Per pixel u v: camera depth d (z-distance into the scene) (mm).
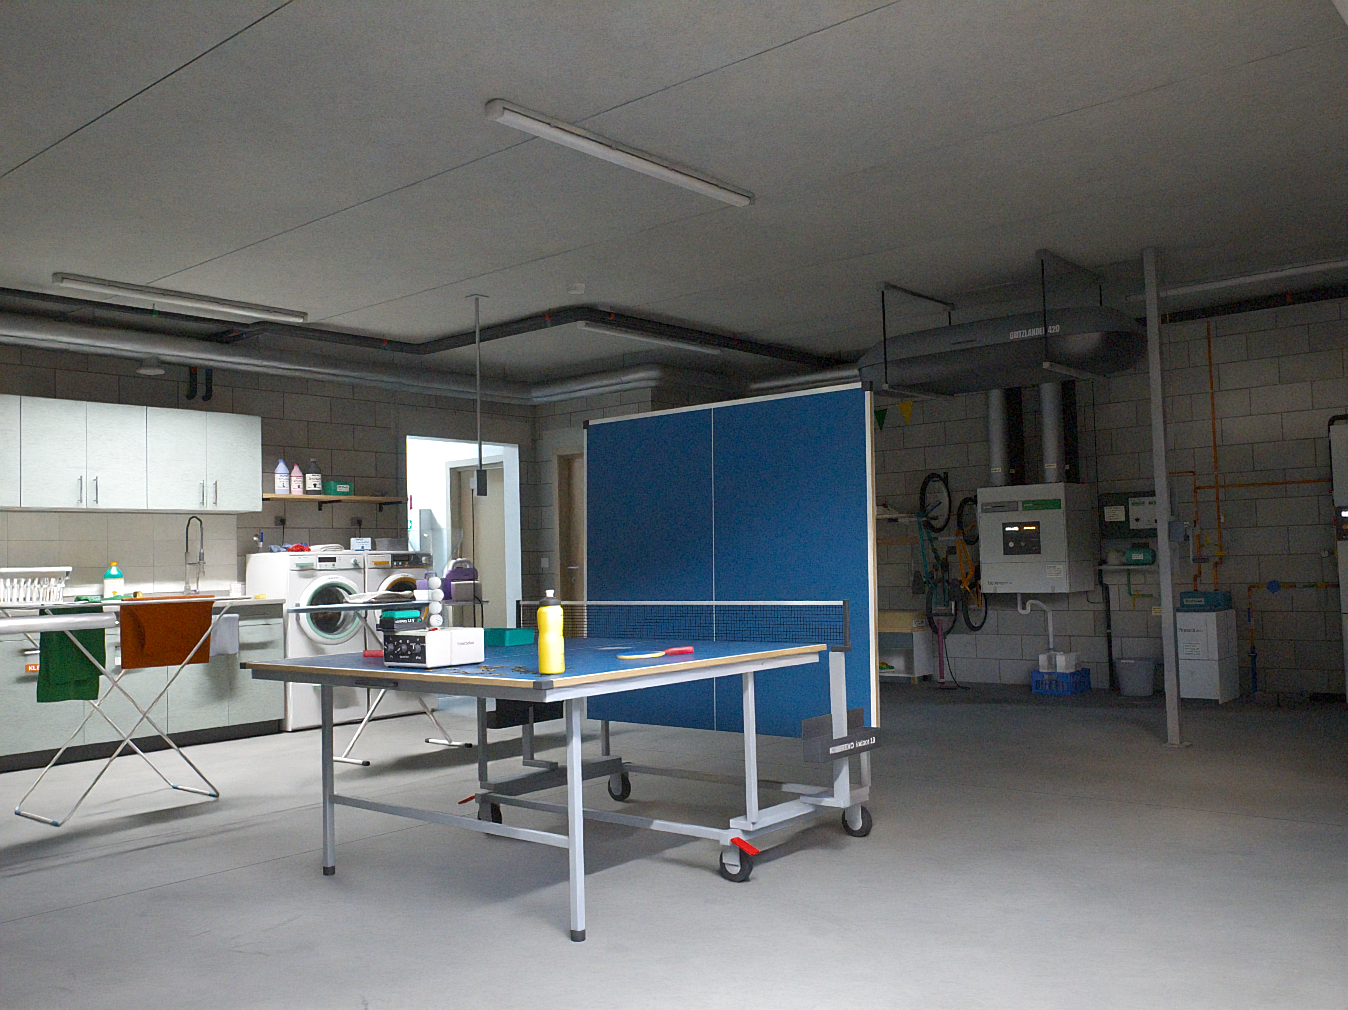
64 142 4440
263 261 6205
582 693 3217
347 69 3868
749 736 3873
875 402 10406
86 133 4357
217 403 8210
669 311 7723
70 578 7386
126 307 6932
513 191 5170
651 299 7358
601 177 5017
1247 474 8403
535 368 9786
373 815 5102
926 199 5458
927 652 9918
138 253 5984
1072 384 9058
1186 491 8672
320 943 3357
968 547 9796
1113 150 4864
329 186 5033
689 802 5185
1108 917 3388
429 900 3763
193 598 5795
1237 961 2998
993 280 7112
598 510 5338
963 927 3335
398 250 6067
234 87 3985
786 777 5715
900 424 10238
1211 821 4540
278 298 7046
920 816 4774
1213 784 5250
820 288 7191
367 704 8321
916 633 9793
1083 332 6389
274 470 8517
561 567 10255
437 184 5047
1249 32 3785
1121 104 4365
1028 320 6586
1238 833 4338
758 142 4652
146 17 3470
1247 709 7640
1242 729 6809
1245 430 8418
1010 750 6313
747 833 3914
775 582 4675
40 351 7331
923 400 10098
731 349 9175
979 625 9553
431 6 3452
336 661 3993
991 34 3745
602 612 5286
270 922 3574
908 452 10181
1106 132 4652
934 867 3986
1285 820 4522
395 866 4209
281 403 8590
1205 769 5611
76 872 4255
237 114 4219
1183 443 8693
